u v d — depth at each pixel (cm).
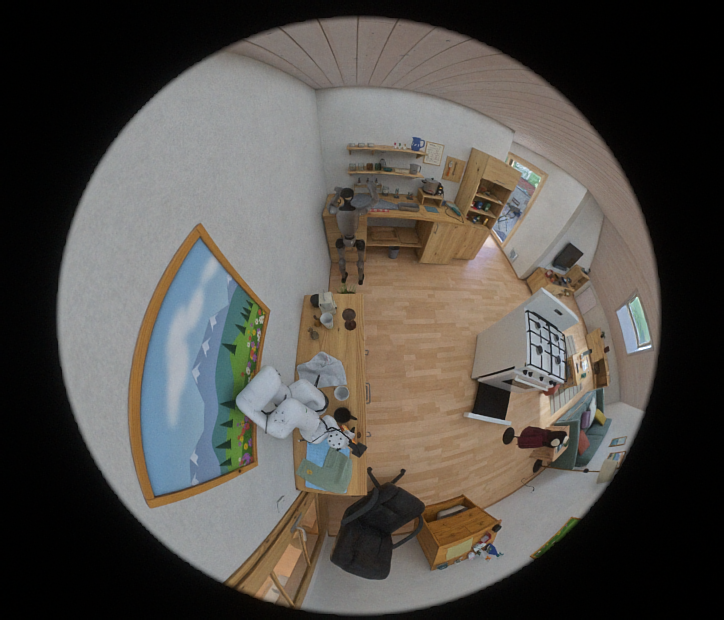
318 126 105.2
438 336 198.3
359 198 184.6
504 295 226.5
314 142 106.3
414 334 200.2
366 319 209.9
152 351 15.9
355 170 149.1
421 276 239.7
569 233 110.5
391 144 129.9
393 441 146.6
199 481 14.8
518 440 101.7
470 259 248.8
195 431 21.8
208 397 29.9
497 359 133.4
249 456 38.5
